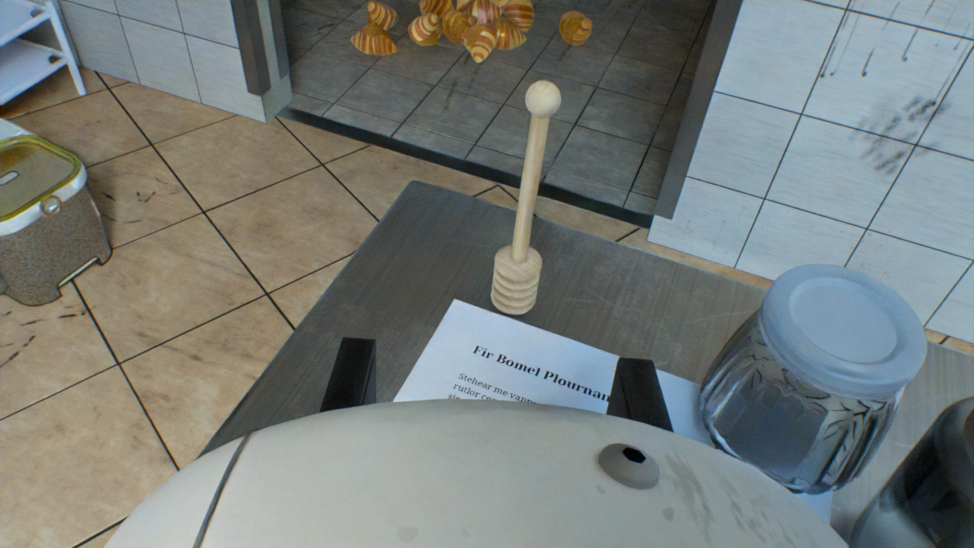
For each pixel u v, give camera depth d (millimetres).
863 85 1247
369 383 88
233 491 55
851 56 1223
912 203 1355
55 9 1905
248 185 1719
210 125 1869
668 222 1604
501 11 2197
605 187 1785
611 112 2006
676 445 61
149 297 1471
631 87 2098
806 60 1257
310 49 2147
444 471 52
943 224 1358
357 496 51
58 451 1230
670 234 1623
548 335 319
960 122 1224
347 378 85
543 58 2180
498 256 314
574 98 2043
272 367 300
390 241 354
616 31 2316
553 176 1803
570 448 56
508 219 369
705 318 331
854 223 1429
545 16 2358
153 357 1372
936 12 1129
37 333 1395
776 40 1254
